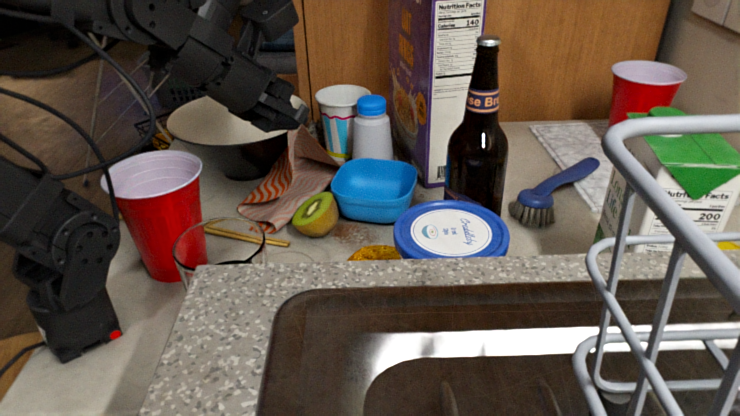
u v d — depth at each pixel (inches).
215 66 20.09
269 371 9.70
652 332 6.11
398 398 9.52
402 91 29.54
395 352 10.30
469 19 23.78
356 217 25.03
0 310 63.17
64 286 17.14
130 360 18.80
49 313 17.72
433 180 27.96
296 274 12.20
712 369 9.93
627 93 28.45
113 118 110.70
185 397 9.43
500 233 17.38
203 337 10.62
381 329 10.59
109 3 16.11
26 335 35.52
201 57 19.51
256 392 9.50
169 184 22.76
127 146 99.51
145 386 17.85
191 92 114.51
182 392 9.53
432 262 12.47
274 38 21.81
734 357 4.62
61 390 17.78
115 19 16.31
